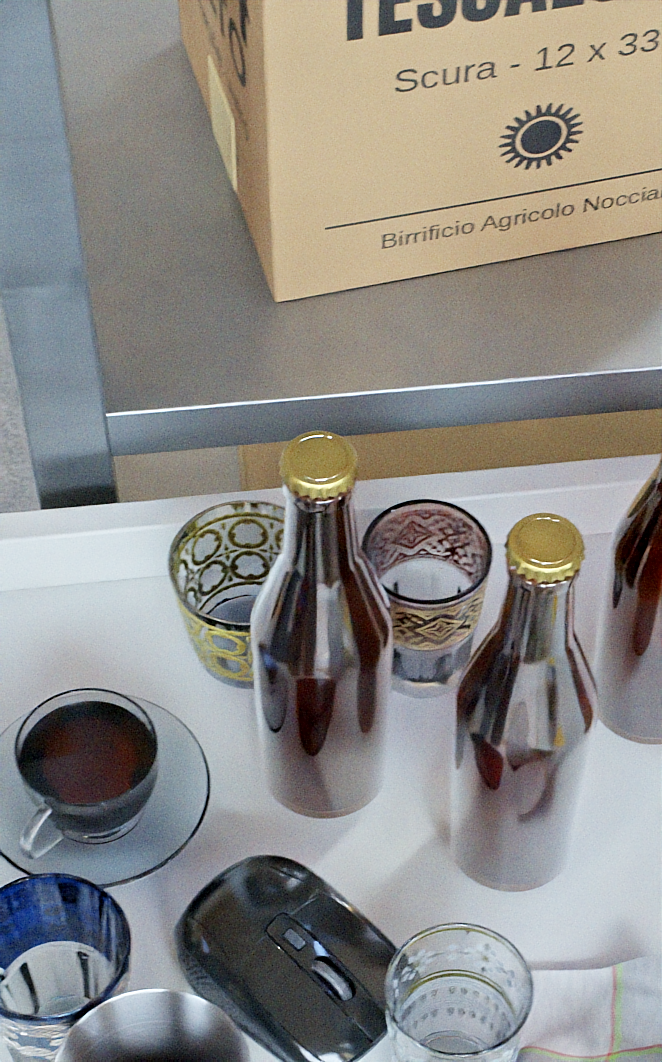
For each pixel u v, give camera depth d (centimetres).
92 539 109.1
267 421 109.9
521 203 111.5
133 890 103.4
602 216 114.1
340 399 109.5
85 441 108.5
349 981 100.3
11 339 101.8
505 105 105.6
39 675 109.0
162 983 101.1
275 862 101.2
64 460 109.4
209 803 106.1
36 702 108.2
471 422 112.6
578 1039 100.4
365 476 128.9
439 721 109.4
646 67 106.5
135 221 114.0
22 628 110.4
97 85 118.9
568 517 114.3
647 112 109.0
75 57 119.8
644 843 106.7
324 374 109.8
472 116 105.6
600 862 106.0
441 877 105.0
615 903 104.9
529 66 104.1
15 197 94.8
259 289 112.3
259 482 128.1
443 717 109.6
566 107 107.0
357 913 100.6
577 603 113.7
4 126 91.6
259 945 98.5
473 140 106.9
